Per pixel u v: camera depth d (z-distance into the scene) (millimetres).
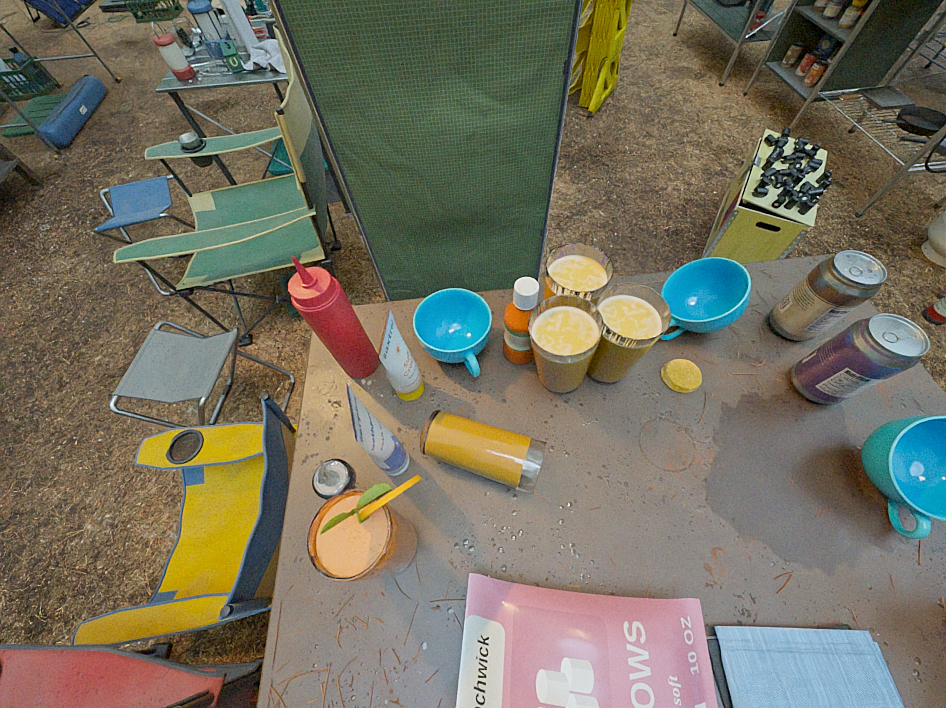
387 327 397
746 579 384
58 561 1303
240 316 1718
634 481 437
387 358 398
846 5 2265
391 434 395
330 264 1459
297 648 367
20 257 2103
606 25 2295
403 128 459
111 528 1352
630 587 384
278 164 2065
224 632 1182
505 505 428
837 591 376
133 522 1360
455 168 505
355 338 450
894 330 391
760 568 388
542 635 315
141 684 646
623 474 441
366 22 373
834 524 407
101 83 3019
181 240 1227
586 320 415
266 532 779
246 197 1687
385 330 390
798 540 400
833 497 421
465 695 317
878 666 336
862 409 472
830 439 454
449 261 660
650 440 461
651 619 327
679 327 545
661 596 379
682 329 531
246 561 720
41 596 1250
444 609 379
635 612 330
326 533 296
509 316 448
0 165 2284
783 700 326
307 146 1203
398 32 382
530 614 326
